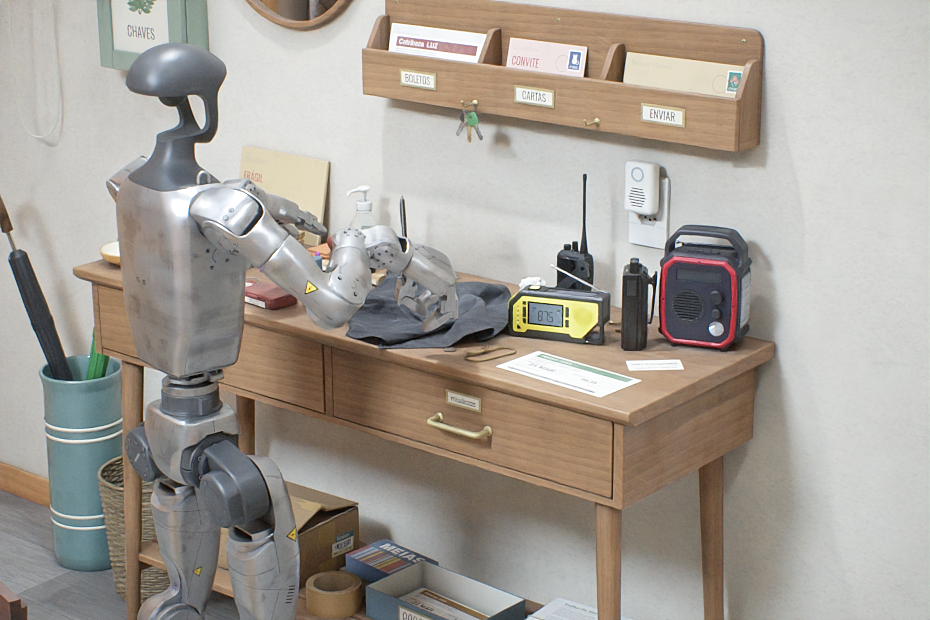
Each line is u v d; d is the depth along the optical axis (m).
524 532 3.552
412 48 3.408
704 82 3.041
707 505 3.163
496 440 2.996
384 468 3.749
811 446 3.103
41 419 4.439
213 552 3.122
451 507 3.657
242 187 3.091
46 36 4.095
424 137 3.476
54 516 4.148
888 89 2.864
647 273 3.042
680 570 3.337
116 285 3.473
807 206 3.001
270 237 2.706
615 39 3.143
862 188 2.931
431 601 3.461
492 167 3.391
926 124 2.838
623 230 3.240
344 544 3.635
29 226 4.292
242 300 2.831
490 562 3.626
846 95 2.911
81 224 4.172
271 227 2.713
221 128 3.814
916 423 2.969
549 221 3.338
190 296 2.769
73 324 4.275
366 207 3.509
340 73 3.571
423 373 3.063
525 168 3.344
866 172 2.920
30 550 4.261
